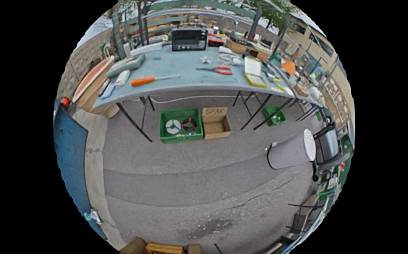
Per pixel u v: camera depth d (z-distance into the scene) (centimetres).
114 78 29.3
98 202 33.9
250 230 52.5
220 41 48.5
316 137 87.6
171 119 104.4
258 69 36.8
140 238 30.2
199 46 43.4
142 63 36.5
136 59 30.6
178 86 29.3
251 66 35.7
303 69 79.1
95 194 38.3
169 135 96.0
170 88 29.2
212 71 35.4
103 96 23.8
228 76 35.1
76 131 42.9
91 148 67.6
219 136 94.1
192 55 41.9
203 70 35.1
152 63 36.2
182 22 223.5
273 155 87.5
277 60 54.9
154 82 29.4
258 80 38.0
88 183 39.8
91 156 62.6
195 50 46.3
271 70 48.4
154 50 45.7
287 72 56.1
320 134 77.5
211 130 104.8
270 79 40.9
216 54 45.8
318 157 79.2
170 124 99.7
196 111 98.7
